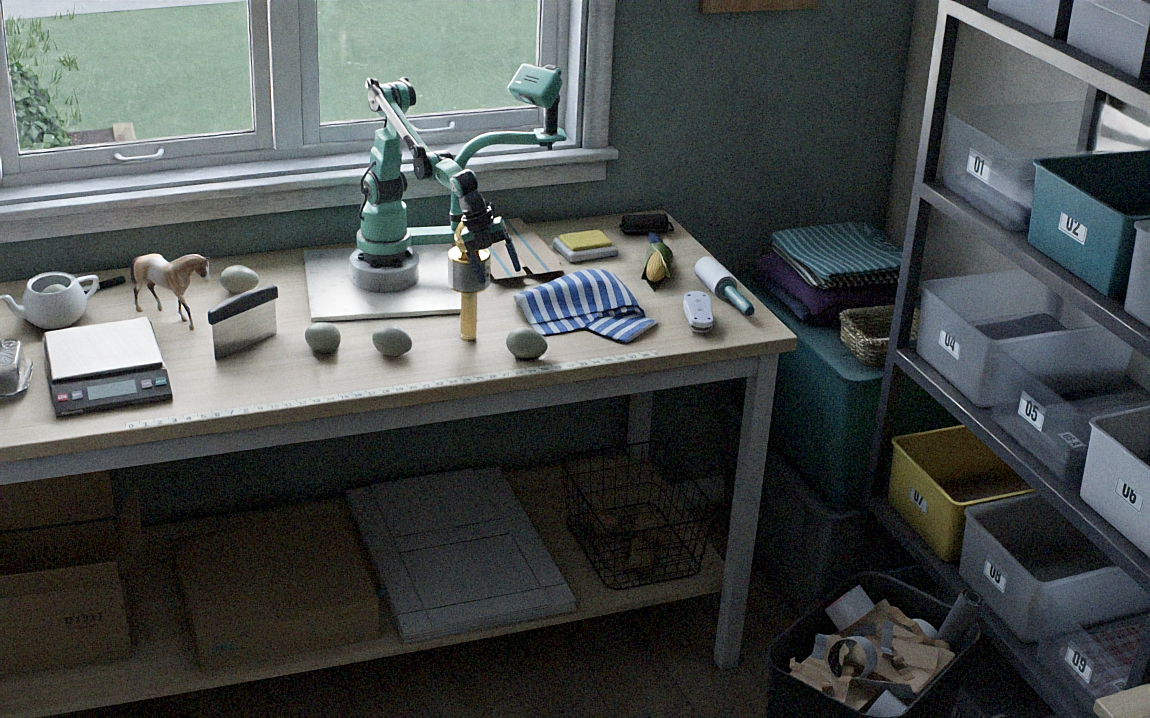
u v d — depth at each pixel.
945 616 2.716
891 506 3.001
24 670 2.814
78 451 2.408
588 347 2.765
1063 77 2.901
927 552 2.857
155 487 3.267
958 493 3.013
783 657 2.645
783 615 3.457
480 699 3.147
